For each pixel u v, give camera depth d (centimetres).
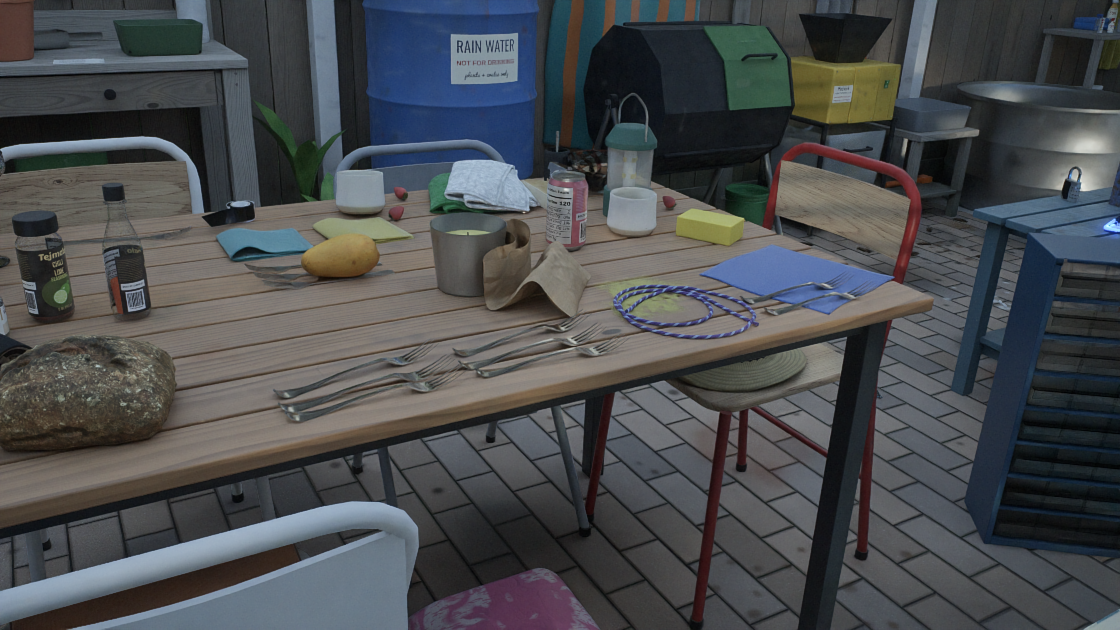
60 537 193.5
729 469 227.7
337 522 72.8
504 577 186.6
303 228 155.4
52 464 86.1
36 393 85.6
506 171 174.7
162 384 91.9
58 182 167.0
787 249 153.8
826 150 184.5
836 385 273.1
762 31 340.4
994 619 180.2
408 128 294.4
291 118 325.8
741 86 326.4
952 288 354.5
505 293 128.1
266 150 325.4
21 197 164.3
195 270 135.0
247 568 110.0
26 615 62.8
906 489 222.2
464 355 110.7
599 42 340.2
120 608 102.8
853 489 148.6
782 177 195.4
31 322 115.8
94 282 129.2
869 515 211.5
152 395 89.7
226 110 261.0
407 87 289.4
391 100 293.4
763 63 330.7
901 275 171.1
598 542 198.5
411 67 286.5
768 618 178.1
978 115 448.3
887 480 225.6
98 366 88.2
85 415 86.3
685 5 378.2
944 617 180.2
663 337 118.5
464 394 102.0
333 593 76.4
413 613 175.9
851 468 146.2
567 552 194.9
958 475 228.9
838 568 154.5
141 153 305.6
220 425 93.9
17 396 85.4
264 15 309.5
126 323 116.6
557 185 144.7
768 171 362.4
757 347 120.2
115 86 244.9
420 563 189.8
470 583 184.5
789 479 224.4
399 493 212.9
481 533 199.9
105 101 245.0
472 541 197.2
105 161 272.3
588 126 356.5
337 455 99.6
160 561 66.7
